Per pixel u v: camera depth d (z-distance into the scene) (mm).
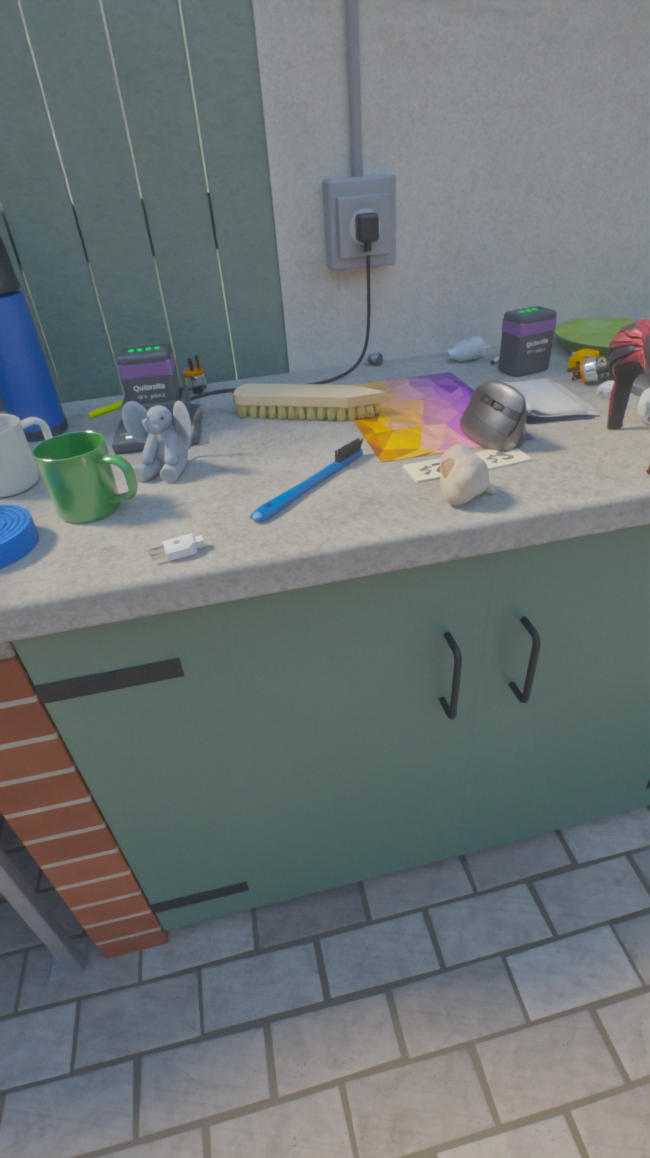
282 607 659
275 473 733
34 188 838
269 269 962
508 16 832
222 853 918
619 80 907
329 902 1089
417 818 984
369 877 1067
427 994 960
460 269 1021
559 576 727
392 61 834
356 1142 821
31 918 883
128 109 810
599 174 980
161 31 771
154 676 673
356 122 852
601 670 858
